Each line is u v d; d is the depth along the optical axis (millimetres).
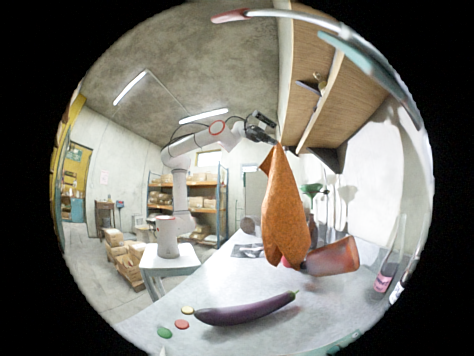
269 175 426
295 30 113
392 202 131
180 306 143
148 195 3142
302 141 455
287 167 353
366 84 83
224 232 3092
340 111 217
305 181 994
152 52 507
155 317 79
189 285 233
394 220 112
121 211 2060
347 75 96
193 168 3540
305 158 954
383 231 150
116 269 698
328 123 289
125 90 889
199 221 3274
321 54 192
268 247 320
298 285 228
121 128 1869
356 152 303
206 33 505
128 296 411
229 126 2863
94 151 1144
